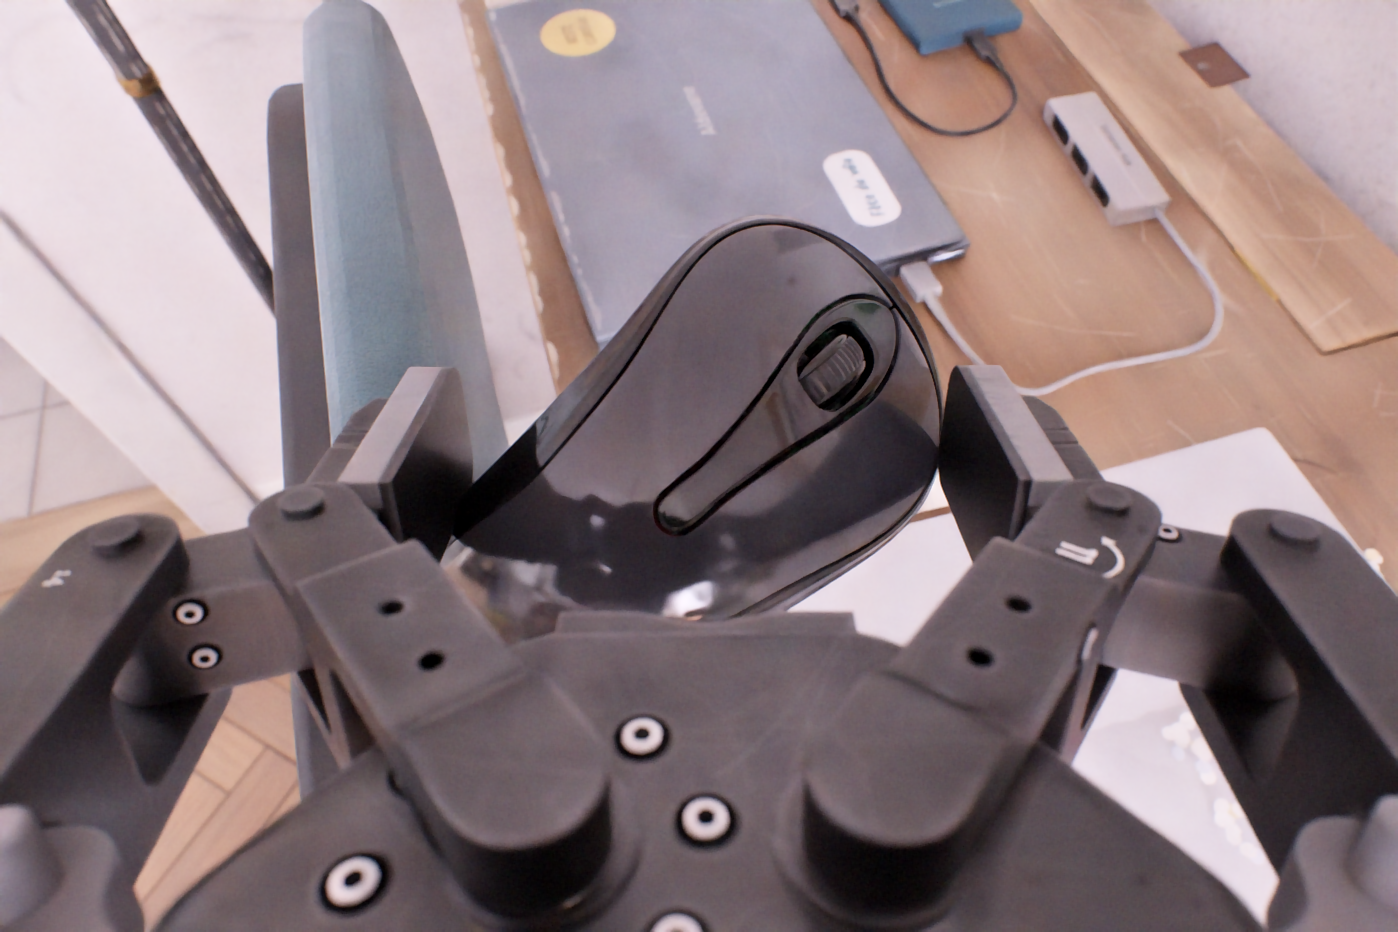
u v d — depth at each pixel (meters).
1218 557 0.113
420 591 0.091
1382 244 0.545
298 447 0.255
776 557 0.138
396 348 0.253
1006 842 0.074
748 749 0.082
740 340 0.140
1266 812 0.100
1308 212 0.562
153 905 1.083
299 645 0.114
